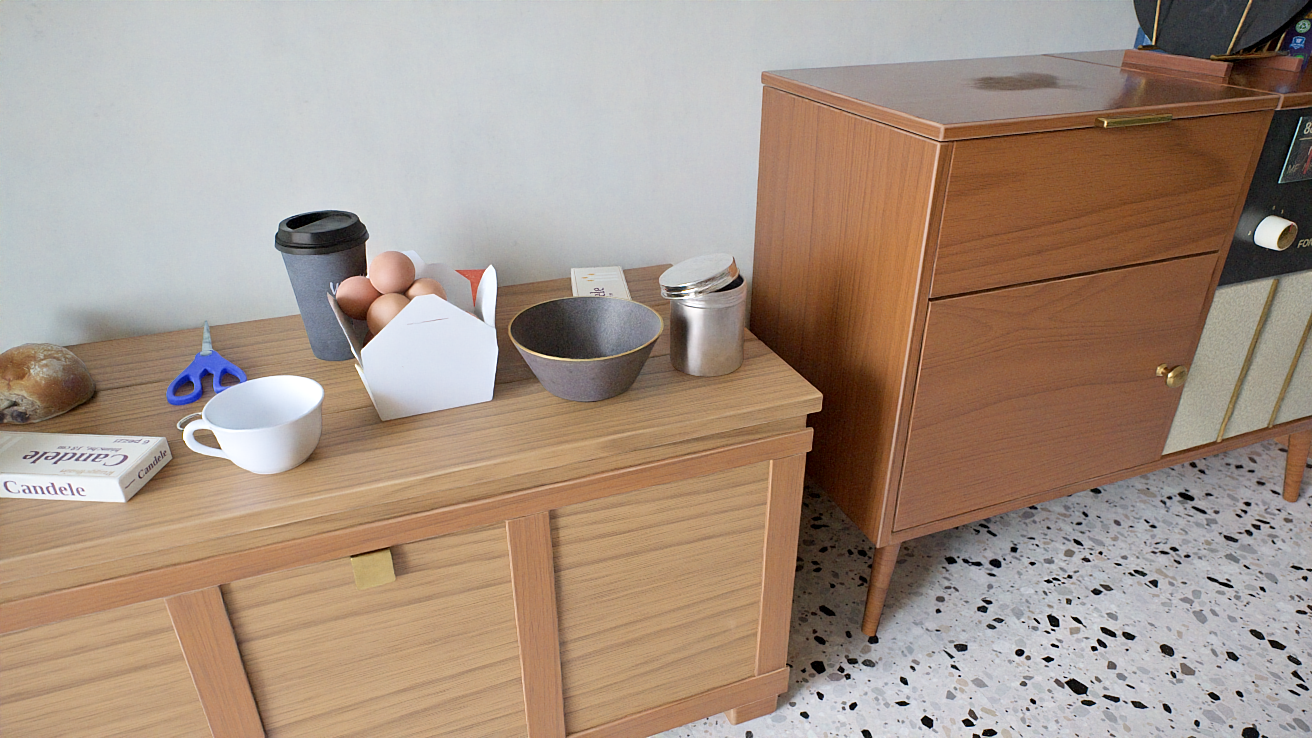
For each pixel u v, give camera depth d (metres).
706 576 0.974
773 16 1.193
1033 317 1.053
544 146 1.154
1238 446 1.357
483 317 0.907
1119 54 1.363
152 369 0.951
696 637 1.013
